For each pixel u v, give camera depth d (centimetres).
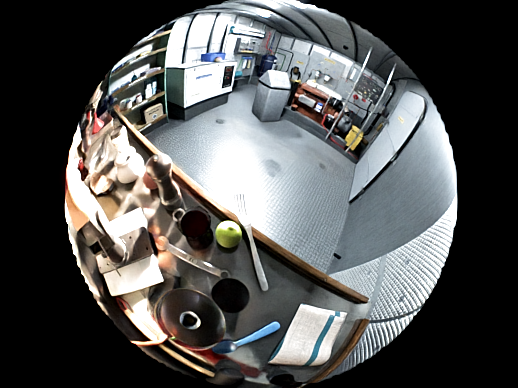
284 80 181.3
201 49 157.6
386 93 196.3
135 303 18.5
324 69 280.3
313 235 140.7
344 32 85.1
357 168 208.3
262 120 225.2
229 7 63.5
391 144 116.4
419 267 32.1
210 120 206.5
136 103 125.0
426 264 27.8
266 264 32.1
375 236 87.6
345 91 293.4
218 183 149.5
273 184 163.7
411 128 78.0
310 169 191.0
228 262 30.6
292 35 229.6
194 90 165.6
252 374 14.6
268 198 152.7
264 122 230.4
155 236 29.1
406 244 51.4
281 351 19.2
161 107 161.6
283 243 130.5
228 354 18.1
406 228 58.0
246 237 34.6
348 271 92.2
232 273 29.5
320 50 245.1
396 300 33.8
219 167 160.6
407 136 84.6
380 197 108.8
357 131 215.0
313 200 164.1
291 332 23.3
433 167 44.6
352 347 18.1
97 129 39.8
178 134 177.3
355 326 24.5
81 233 9.9
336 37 130.0
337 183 189.7
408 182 73.3
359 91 149.4
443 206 28.9
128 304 17.3
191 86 156.0
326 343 21.1
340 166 213.2
